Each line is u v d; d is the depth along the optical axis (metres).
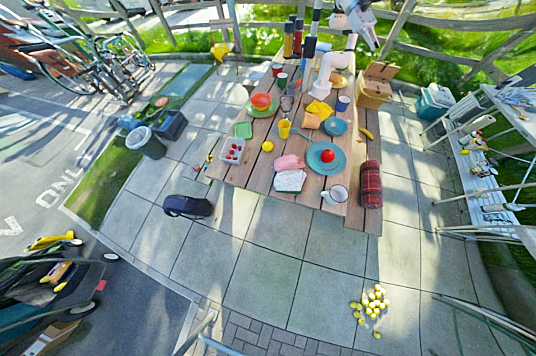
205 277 1.132
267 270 1.152
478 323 0.885
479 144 1.057
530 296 0.885
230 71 2.489
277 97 0.979
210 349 0.893
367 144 1.145
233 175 0.723
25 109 2.449
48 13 2.305
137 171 1.612
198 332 0.762
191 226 1.328
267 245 1.239
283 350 0.893
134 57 2.576
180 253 1.216
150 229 1.310
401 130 1.776
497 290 0.963
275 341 0.922
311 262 1.169
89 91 2.660
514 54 2.663
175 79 2.477
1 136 2.053
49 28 2.433
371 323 0.940
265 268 1.159
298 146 0.789
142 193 1.483
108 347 0.879
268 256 1.199
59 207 1.416
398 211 1.321
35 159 1.792
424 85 2.076
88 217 1.350
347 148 0.776
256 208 1.387
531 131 0.753
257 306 1.036
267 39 2.640
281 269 1.152
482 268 1.035
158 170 1.608
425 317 0.919
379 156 1.090
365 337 0.900
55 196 1.485
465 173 1.093
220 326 0.970
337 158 0.745
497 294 0.955
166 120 1.739
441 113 1.668
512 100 0.868
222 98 2.137
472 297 0.951
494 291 0.963
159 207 1.409
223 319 0.993
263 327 0.968
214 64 2.634
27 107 2.485
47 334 0.868
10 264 0.742
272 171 0.727
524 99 0.858
